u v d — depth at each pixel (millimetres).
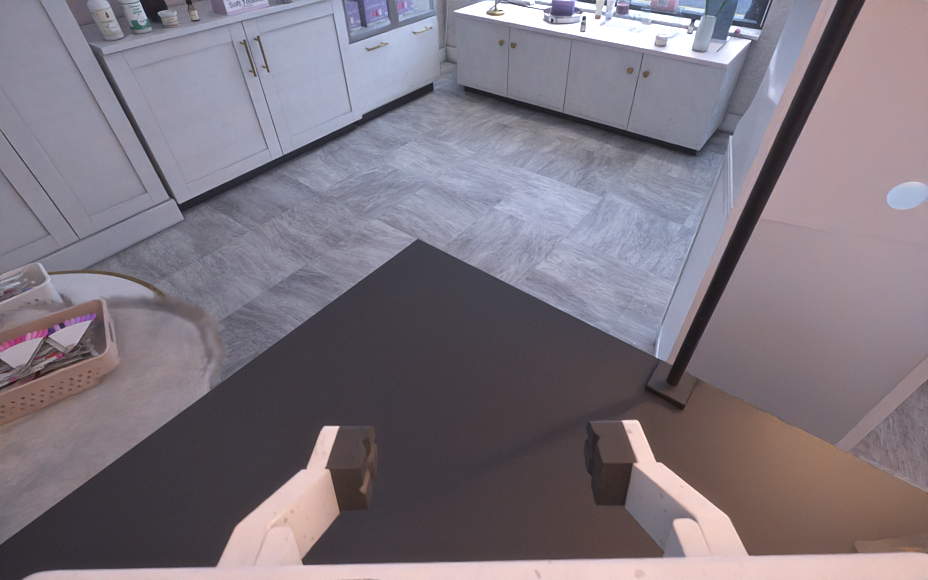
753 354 1181
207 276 2009
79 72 1786
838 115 793
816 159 848
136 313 1120
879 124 780
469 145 2888
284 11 2311
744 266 1036
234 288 1954
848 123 795
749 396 1277
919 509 580
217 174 2362
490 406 688
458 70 3401
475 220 2307
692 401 694
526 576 92
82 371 961
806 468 619
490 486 602
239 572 94
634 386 714
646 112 2757
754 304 1088
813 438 650
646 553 545
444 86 3602
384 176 2618
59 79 1747
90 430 893
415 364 745
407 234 2225
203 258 2098
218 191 2475
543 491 597
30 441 882
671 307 1516
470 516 575
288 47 2409
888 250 904
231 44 2179
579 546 550
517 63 3085
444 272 906
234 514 578
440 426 665
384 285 879
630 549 548
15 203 1785
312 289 1949
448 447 642
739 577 91
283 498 117
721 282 557
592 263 2068
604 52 2711
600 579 91
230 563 102
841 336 1058
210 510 581
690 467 620
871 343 1042
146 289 1235
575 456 632
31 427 896
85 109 1845
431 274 902
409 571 93
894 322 991
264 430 661
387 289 871
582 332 793
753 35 2648
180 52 2017
